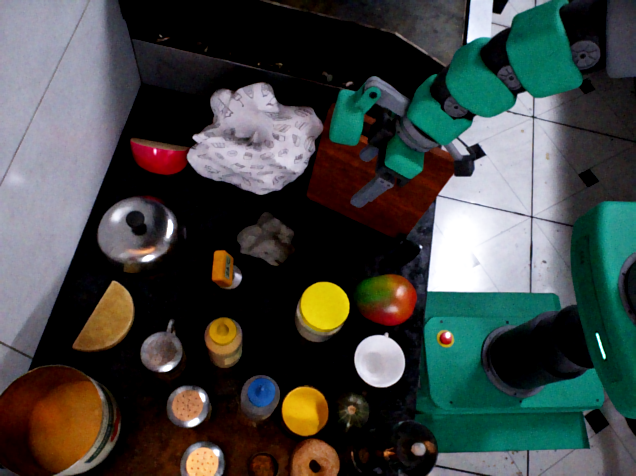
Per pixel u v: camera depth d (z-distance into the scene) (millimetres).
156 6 965
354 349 1054
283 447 967
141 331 1009
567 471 1642
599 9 530
